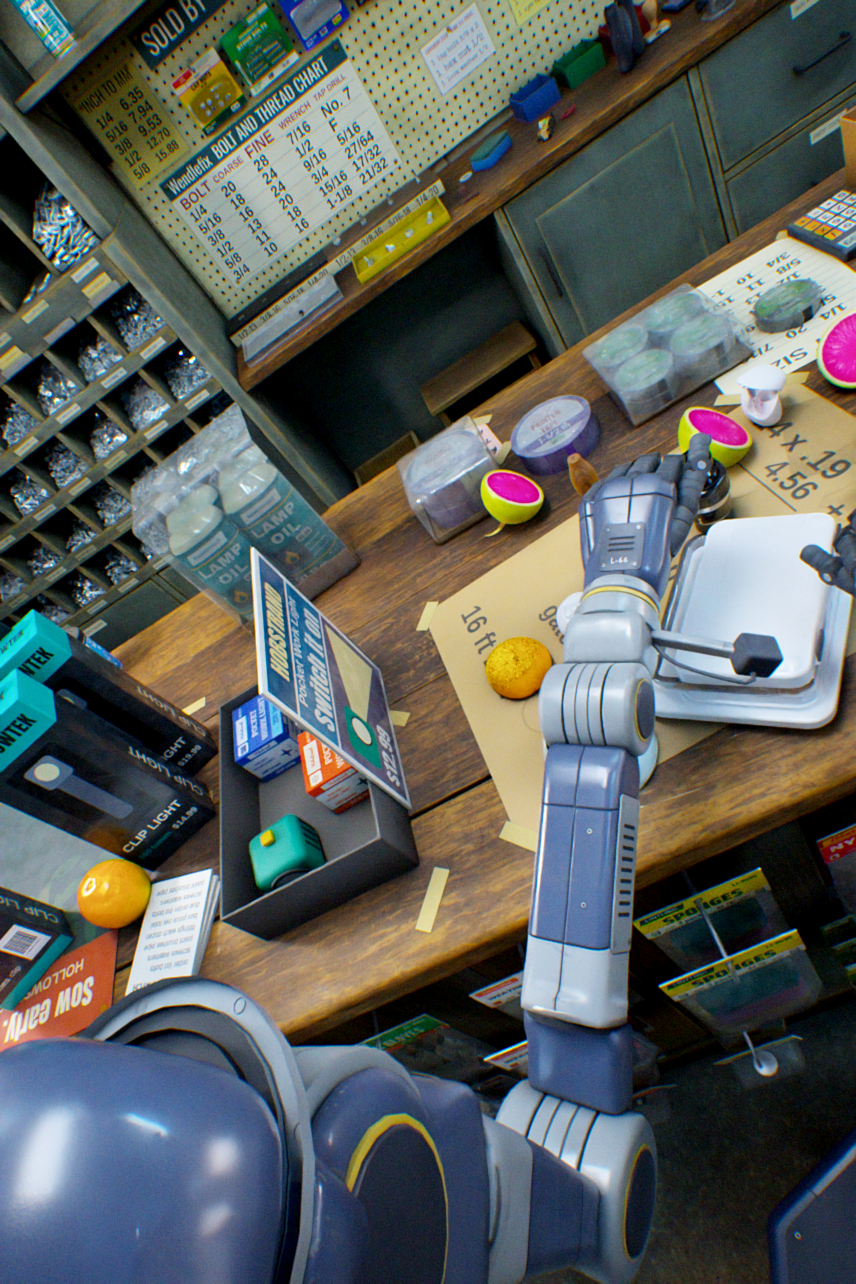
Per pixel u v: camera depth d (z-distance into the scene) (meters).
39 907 0.973
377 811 0.730
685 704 0.673
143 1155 0.173
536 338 2.344
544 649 0.803
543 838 0.495
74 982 0.924
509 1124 0.466
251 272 2.063
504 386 2.459
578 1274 1.272
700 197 1.826
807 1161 1.200
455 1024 1.012
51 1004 0.924
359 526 1.170
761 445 0.831
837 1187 0.980
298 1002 0.741
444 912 0.712
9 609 2.246
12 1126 0.177
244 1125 0.188
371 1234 0.215
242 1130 0.187
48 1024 0.907
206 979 0.248
